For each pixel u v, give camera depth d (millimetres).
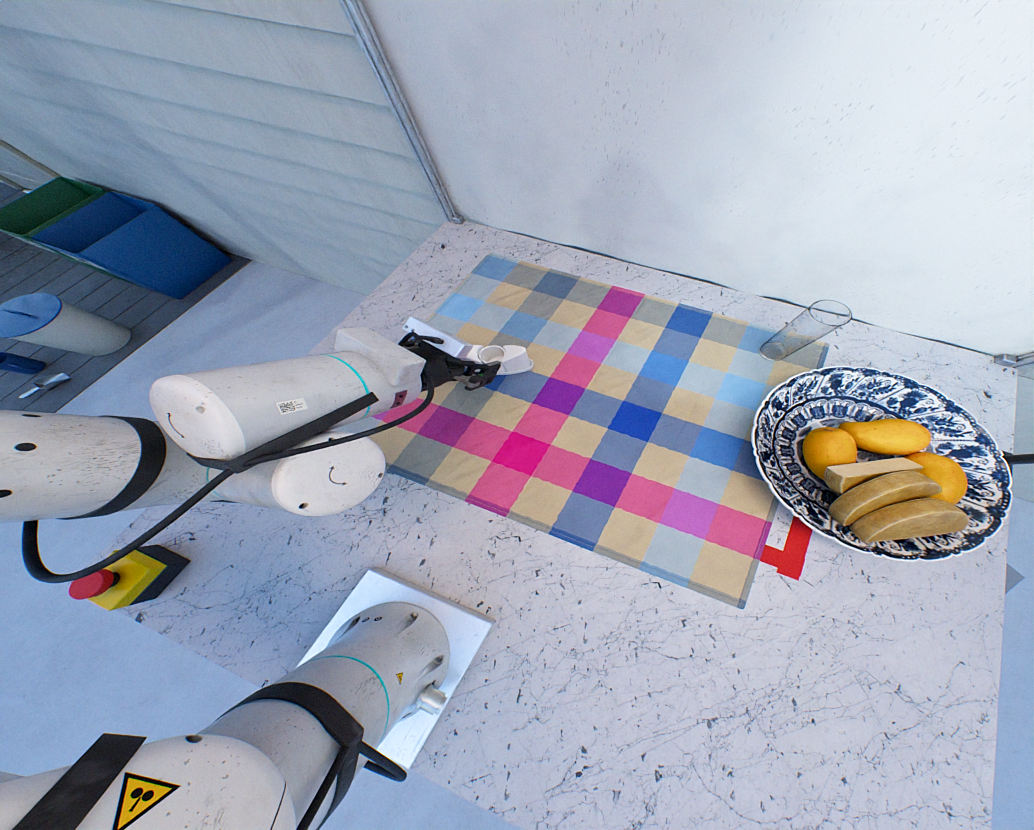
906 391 554
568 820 396
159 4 629
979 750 418
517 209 722
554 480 557
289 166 964
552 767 415
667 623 475
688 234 630
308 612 484
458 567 506
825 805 399
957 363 640
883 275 569
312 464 305
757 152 461
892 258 535
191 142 1022
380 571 496
